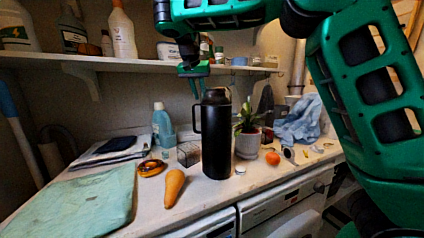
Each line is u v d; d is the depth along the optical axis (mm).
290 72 1334
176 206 358
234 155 627
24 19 441
